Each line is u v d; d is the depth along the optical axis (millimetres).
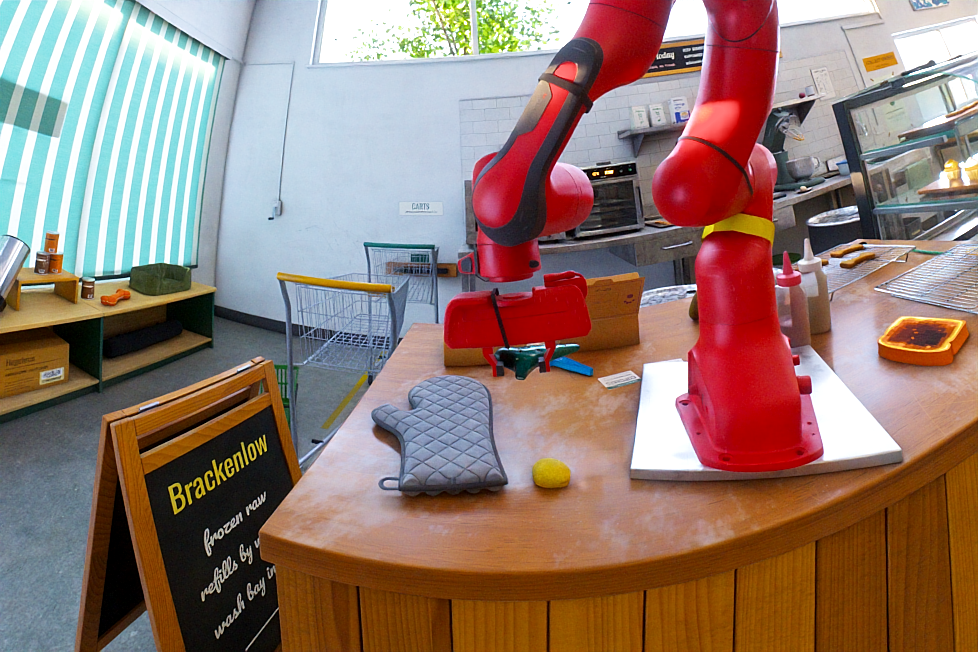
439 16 6760
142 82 2096
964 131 436
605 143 2644
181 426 401
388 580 116
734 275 327
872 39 2603
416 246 1869
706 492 157
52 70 1422
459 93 2998
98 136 1661
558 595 99
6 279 740
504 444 302
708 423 233
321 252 2462
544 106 392
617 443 270
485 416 348
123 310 1173
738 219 380
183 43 2560
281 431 541
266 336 2024
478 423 329
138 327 1498
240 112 3104
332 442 295
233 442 433
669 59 2882
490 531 163
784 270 418
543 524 166
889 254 449
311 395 1352
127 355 1169
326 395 1374
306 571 118
